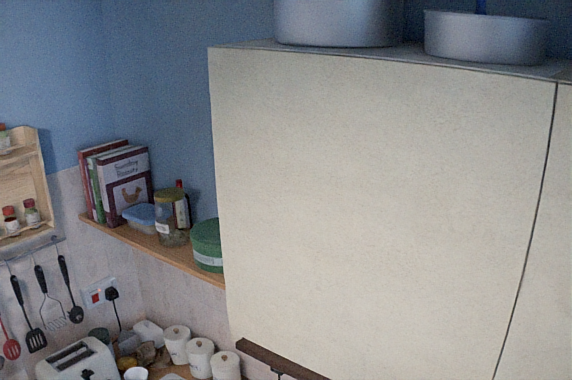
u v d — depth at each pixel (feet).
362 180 2.659
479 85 2.109
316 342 3.311
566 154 1.968
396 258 2.690
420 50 2.738
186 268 4.562
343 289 3.000
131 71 5.239
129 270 6.458
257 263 3.396
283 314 3.416
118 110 5.620
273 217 3.155
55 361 5.216
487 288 2.407
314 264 3.076
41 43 4.784
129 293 6.542
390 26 2.795
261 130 2.973
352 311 3.016
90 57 5.293
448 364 2.704
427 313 2.682
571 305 2.150
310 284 3.156
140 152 5.330
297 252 3.130
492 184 2.224
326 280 3.060
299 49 2.723
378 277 2.808
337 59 2.501
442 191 2.394
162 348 6.090
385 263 2.746
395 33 2.850
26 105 4.846
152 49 4.912
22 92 4.771
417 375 2.870
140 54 5.055
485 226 2.312
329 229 2.910
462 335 2.585
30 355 5.478
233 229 3.428
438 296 2.603
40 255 5.362
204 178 5.062
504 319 2.398
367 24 2.712
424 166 2.410
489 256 2.347
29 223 4.983
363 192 2.681
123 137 5.729
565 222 2.060
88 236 5.837
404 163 2.472
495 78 2.053
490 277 2.378
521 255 2.241
